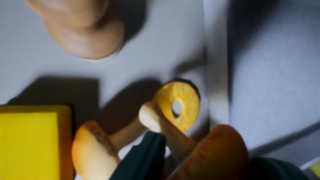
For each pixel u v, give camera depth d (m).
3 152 0.084
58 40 0.088
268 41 0.194
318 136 0.257
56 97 0.118
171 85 0.148
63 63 0.117
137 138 0.149
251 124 0.204
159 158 0.060
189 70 0.160
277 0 0.188
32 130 0.088
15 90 0.108
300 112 0.246
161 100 0.146
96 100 0.130
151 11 0.137
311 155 0.211
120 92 0.136
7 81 0.106
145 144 0.056
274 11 0.190
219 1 0.127
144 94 0.145
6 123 0.083
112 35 0.096
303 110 0.248
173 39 0.149
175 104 0.160
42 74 0.113
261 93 0.203
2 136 0.083
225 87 0.136
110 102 0.134
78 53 0.093
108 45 0.097
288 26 0.205
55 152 0.094
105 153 0.080
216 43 0.140
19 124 0.085
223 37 0.129
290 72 0.221
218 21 0.132
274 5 0.189
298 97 0.237
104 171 0.079
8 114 0.083
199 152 0.053
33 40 0.108
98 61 0.122
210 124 0.175
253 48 0.186
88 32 0.083
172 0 0.143
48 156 0.093
